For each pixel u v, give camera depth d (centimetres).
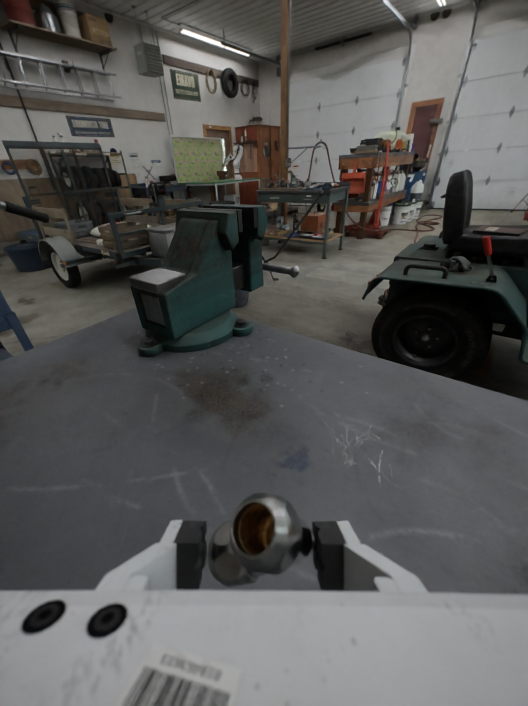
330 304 285.5
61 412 38.5
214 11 571.7
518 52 580.0
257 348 49.8
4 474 30.9
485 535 23.8
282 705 5.1
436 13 622.1
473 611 6.9
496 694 5.3
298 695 5.3
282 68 401.4
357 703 5.2
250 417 36.1
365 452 31.0
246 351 49.1
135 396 40.5
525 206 667.9
